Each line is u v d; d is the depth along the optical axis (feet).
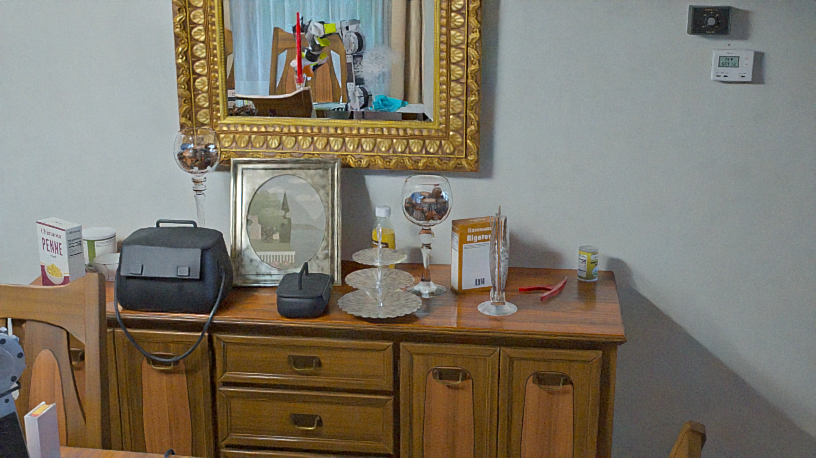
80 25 10.105
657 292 10.159
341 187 10.241
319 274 9.374
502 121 9.885
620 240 10.063
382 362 9.024
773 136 9.634
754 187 9.780
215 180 10.371
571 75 9.696
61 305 7.102
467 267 9.490
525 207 10.083
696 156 9.764
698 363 10.306
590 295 9.502
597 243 10.097
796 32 9.366
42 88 10.321
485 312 9.077
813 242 9.855
